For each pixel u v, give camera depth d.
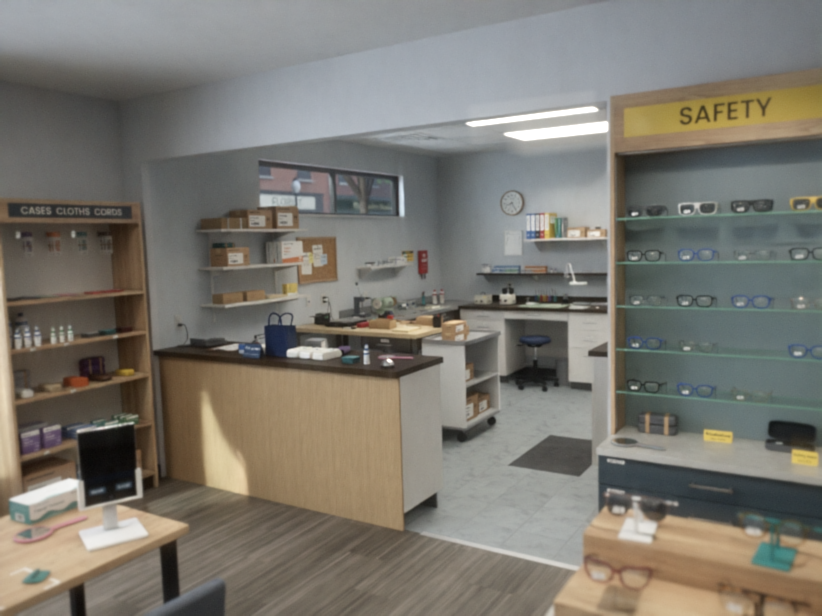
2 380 4.042
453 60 3.543
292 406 4.397
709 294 2.989
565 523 4.078
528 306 7.812
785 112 2.620
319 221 6.887
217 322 5.784
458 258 8.841
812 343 2.803
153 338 5.008
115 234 4.855
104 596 3.380
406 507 4.063
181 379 4.929
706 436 2.967
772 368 2.888
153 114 4.766
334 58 3.929
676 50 2.986
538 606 3.173
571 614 1.395
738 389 2.964
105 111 4.858
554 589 3.321
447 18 3.300
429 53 3.611
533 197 8.238
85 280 4.740
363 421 4.112
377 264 7.772
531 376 7.788
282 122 4.173
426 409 4.234
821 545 1.471
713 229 2.955
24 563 2.073
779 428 2.873
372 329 6.215
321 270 6.907
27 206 4.062
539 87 3.320
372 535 3.990
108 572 3.629
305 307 6.737
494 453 5.438
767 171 2.828
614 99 2.945
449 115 3.584
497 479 4.852
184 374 4.907
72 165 4.659
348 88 3.898
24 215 4.048
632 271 3.150
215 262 5.613
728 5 2.866
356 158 7.386
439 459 4.389
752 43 2.833
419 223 8.528
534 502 4.414
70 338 4.351
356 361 4.238
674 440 2.975
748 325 2.920
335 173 7.223
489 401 6.238
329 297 7.052
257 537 4.008
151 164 4.957
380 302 7.298
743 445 2.878
